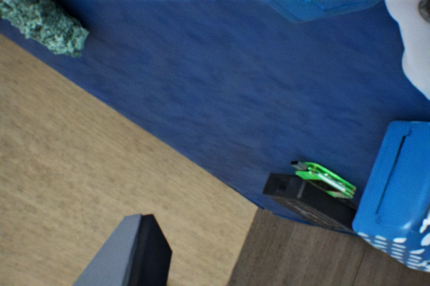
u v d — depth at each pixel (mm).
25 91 940
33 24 645
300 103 666
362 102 607
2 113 922
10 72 923
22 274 970
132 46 697
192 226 1164
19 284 969
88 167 1019
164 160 1109
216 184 1188
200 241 1180
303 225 1560
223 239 1215
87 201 1024
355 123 655
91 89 876
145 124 932
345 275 1684
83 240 1028
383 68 534
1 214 939
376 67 538
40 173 969
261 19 543
